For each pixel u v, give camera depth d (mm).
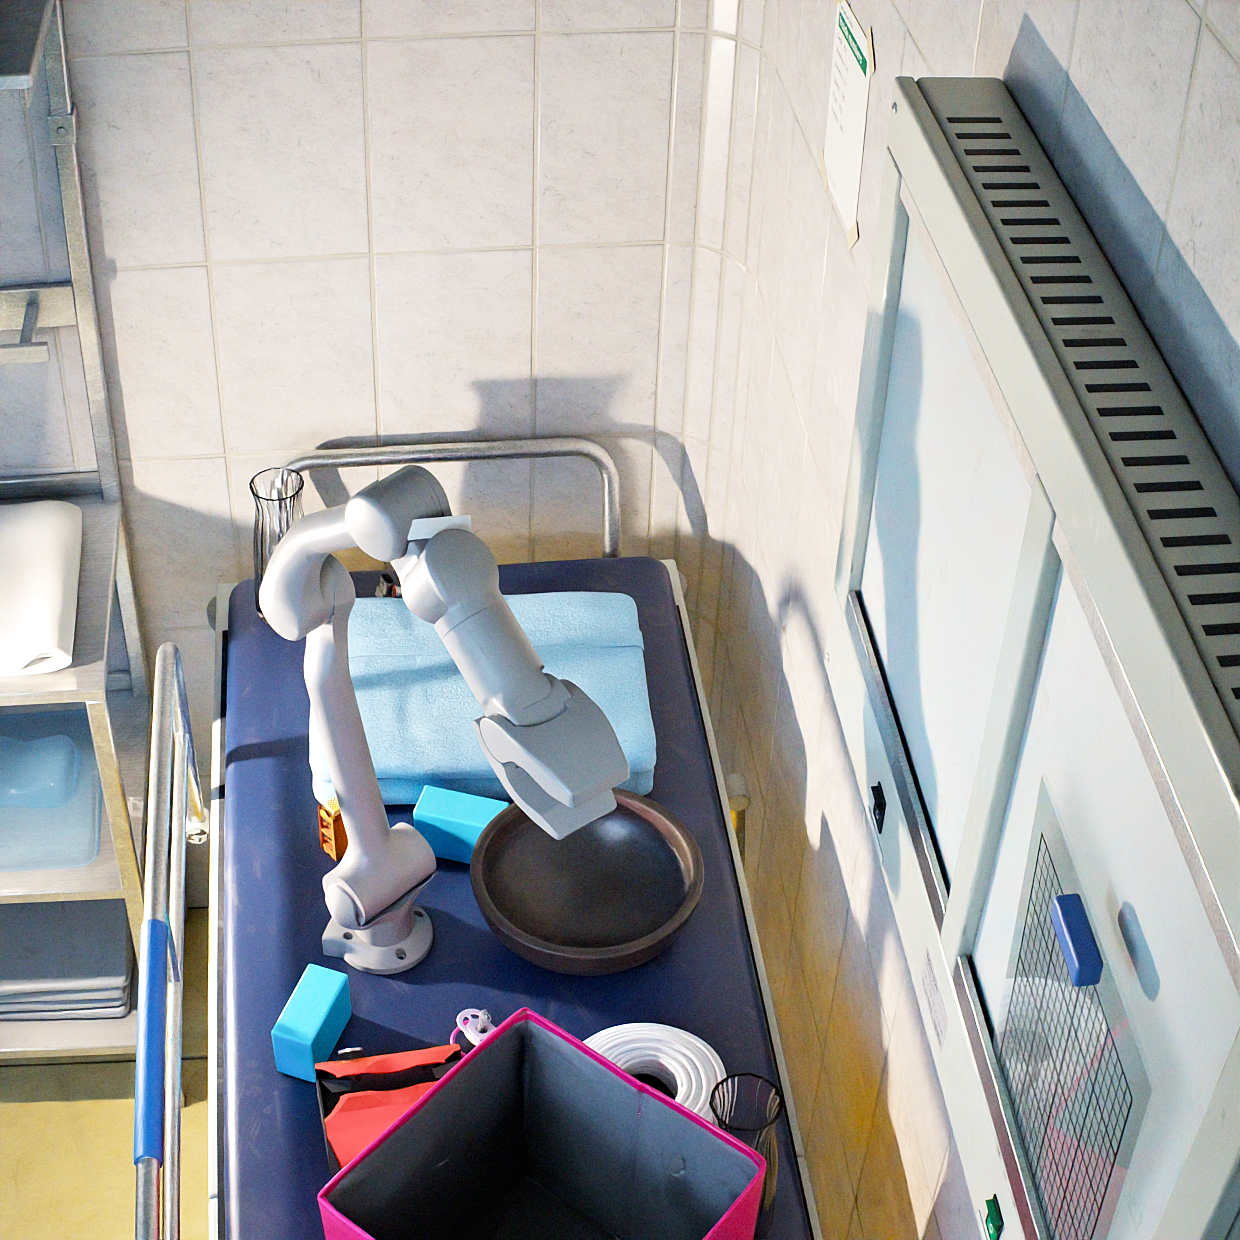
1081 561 1191
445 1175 1906
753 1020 2232
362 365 2723
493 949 2298
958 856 1489
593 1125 1916
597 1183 1963
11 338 2626
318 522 1938
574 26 2437
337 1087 2067
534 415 2810
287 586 1998
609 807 1837
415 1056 2075
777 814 2660
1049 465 1238
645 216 2624
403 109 2484
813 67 2187
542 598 2610
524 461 2856
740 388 2723
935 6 1707
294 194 2543
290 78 2438
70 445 2748
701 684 2712
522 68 2467
